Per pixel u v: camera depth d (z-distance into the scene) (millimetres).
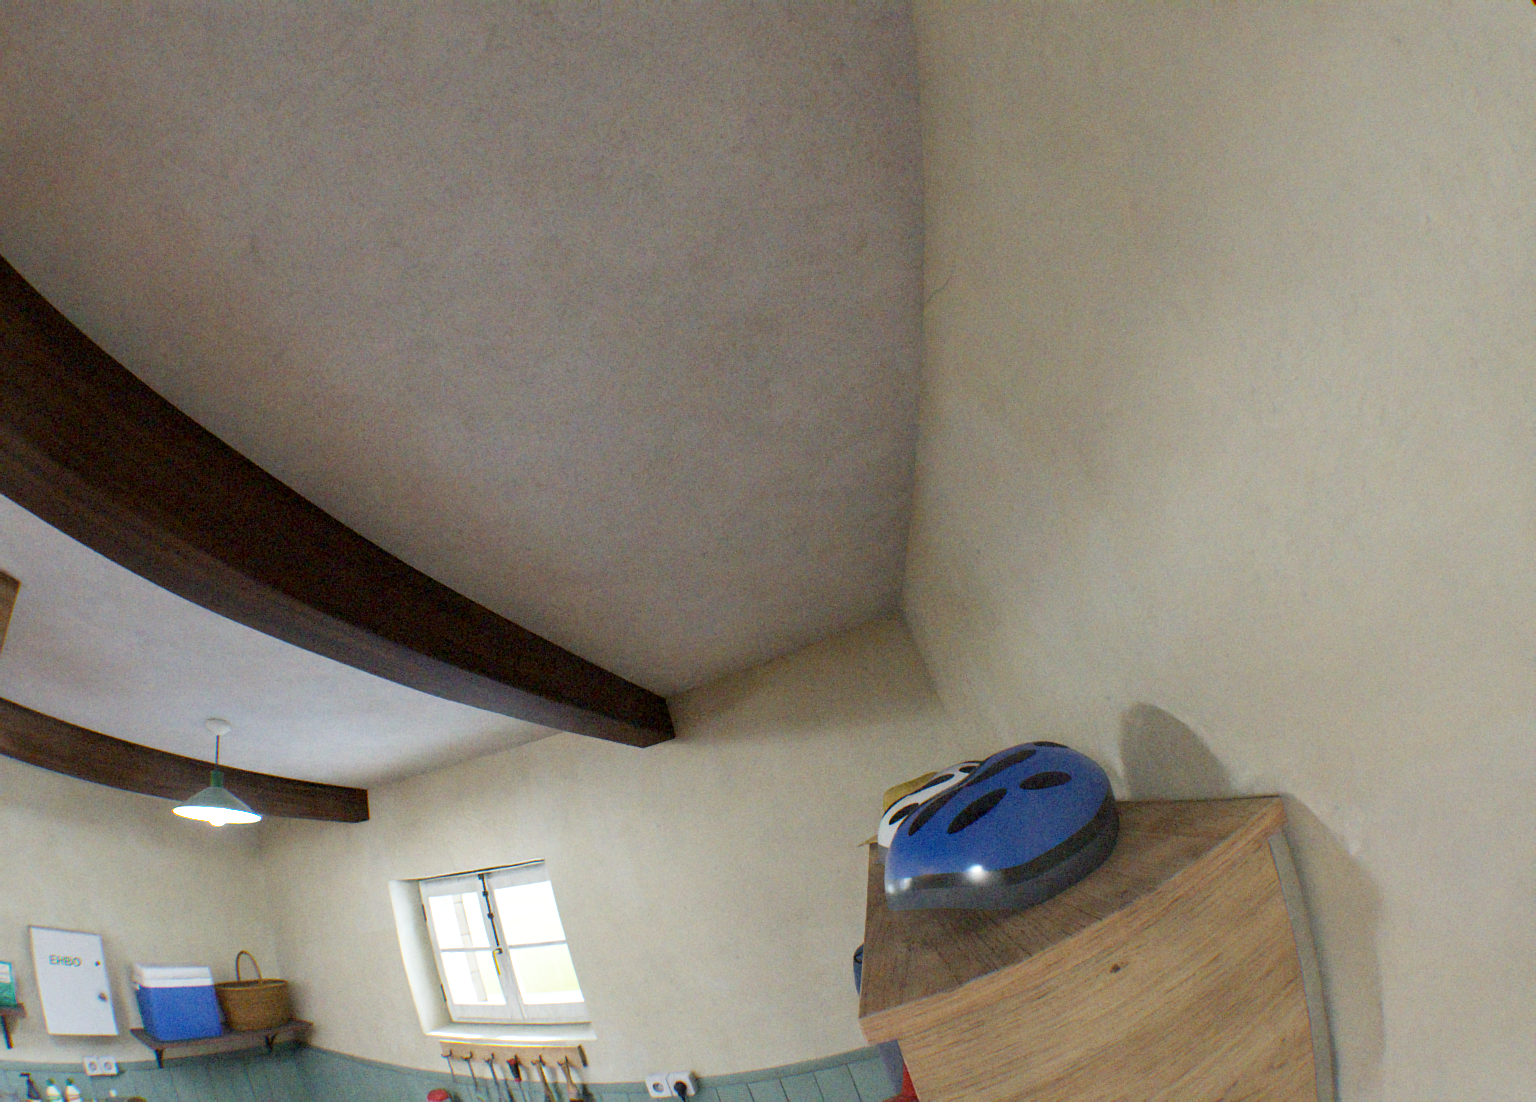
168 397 332
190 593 400
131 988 681
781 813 1520
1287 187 120
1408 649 127
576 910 1501
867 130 393
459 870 1640
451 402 529
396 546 694
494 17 221
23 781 631
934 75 324
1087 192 258
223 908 1433
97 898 771
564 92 297
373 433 516
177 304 269
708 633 1368
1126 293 278
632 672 1454
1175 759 392
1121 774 514
